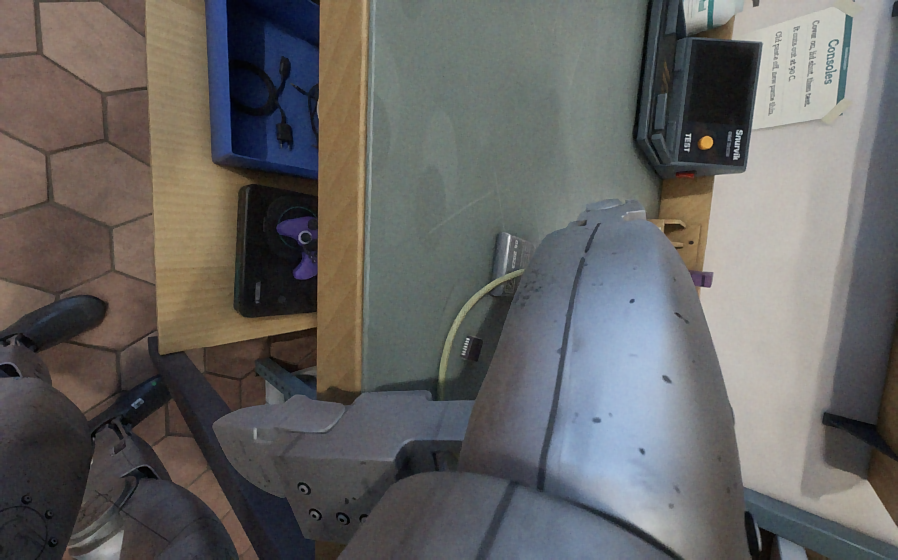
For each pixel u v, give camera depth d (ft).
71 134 2.064
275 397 2.886
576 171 0.821
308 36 2.542
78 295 2.142
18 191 1.933
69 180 2.077
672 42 1.314
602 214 0.386
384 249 0.382
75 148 2.088
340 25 0.372
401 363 0.422
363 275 0.375
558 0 0.654
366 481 0.224
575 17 0.724
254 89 2.322
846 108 1.430
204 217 2.180
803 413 1.563
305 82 2.585
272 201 2.322
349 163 0.371
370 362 0.383
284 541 0.872
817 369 1.526
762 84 1.601
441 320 0.475
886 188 1.374
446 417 0.239
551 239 0.292
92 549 1.402
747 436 1.700
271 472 0.286
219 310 2.299
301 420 0.279
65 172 2.061
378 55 0.350
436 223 0.446
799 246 1.547
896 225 1.361
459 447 0.216
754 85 1.392
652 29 1.155
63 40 2.003
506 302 0.616
